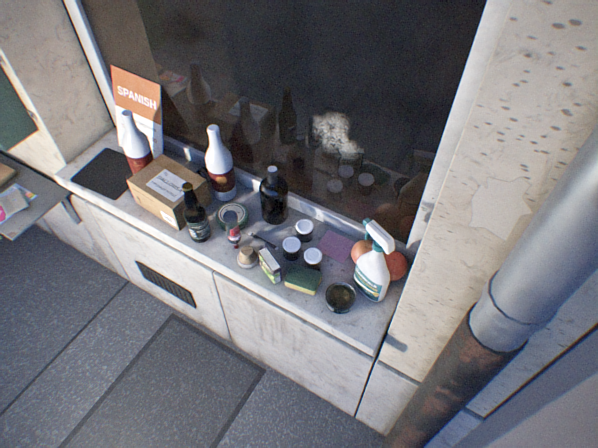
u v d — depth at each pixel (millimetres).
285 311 1468
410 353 1227
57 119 1494
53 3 1323
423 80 2383
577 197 506
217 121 2836
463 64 2368
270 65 2469
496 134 632
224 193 1455
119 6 1868
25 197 1703
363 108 2339
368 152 2539
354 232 1385
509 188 680
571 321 813
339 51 2173
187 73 2405
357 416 1817
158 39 2128
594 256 546
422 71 2272
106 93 1584
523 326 694
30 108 1422
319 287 1293
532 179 652
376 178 2651
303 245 1383
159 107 1453
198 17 2302
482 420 1266
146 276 1993
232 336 1957
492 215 734
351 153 2615
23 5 1252
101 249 2097
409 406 1238
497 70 569
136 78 1442
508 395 1110
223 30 2519
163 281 1906
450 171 720
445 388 977
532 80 555
